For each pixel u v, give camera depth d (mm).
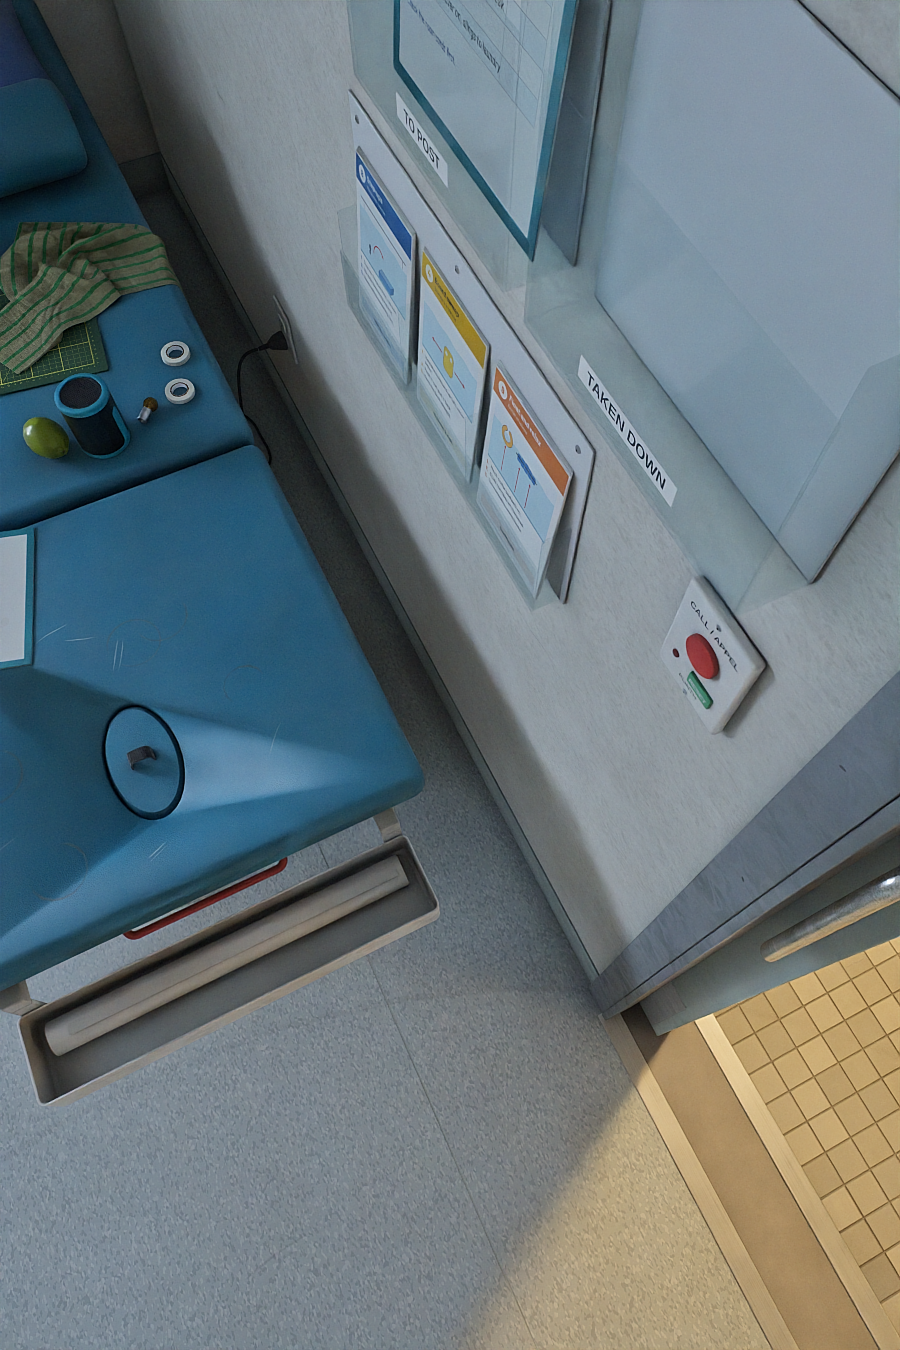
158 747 1296
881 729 537
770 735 689
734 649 659
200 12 1425
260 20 1150
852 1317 1512
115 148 2460
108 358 1591
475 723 1734
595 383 583
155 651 1359
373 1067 1662
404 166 902
